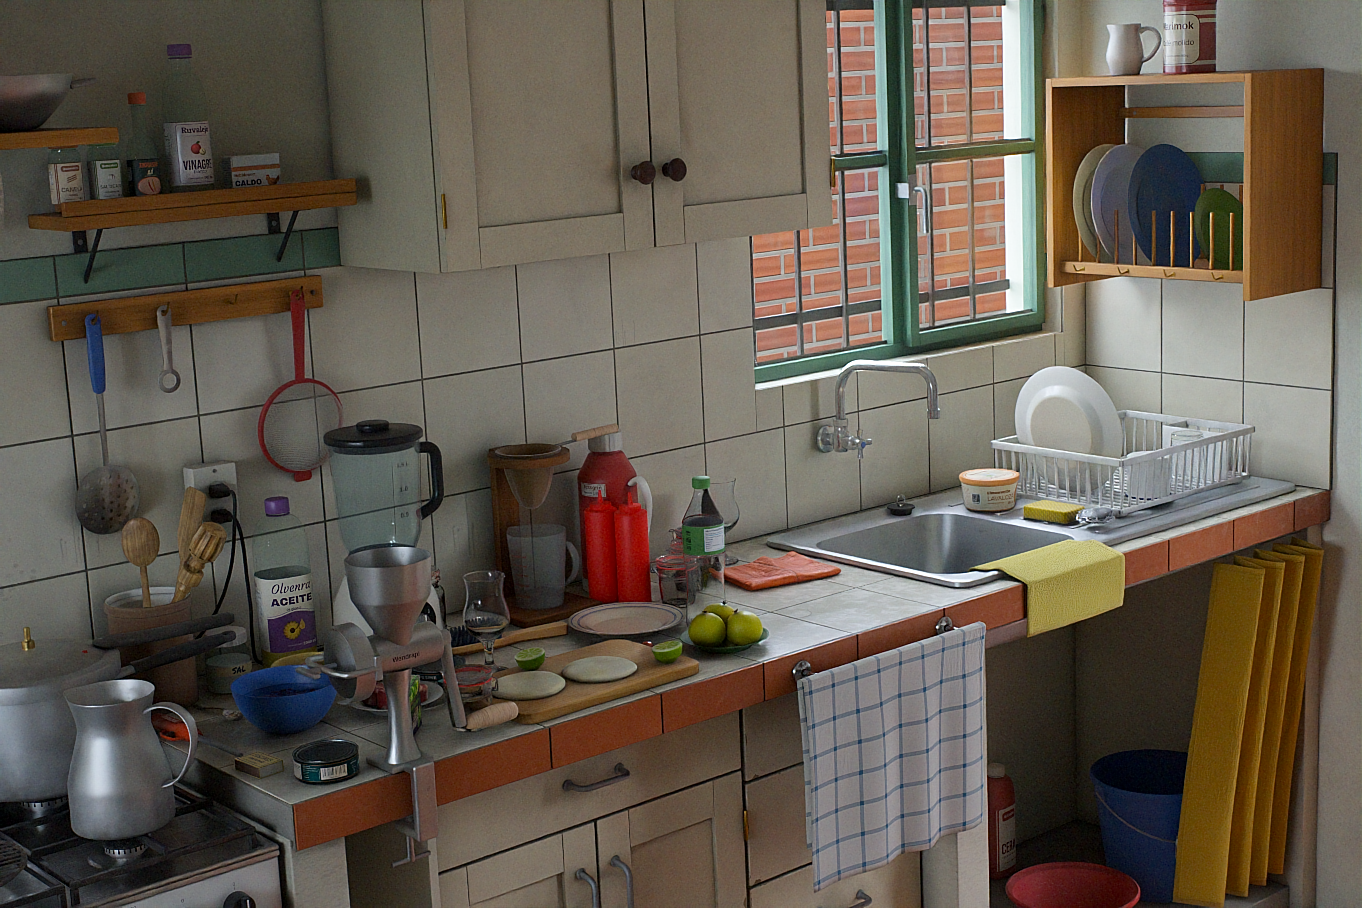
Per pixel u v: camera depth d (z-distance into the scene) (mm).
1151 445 4296
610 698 2877
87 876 2406
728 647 3051
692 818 3103
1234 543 3792
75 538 2933
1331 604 4031
